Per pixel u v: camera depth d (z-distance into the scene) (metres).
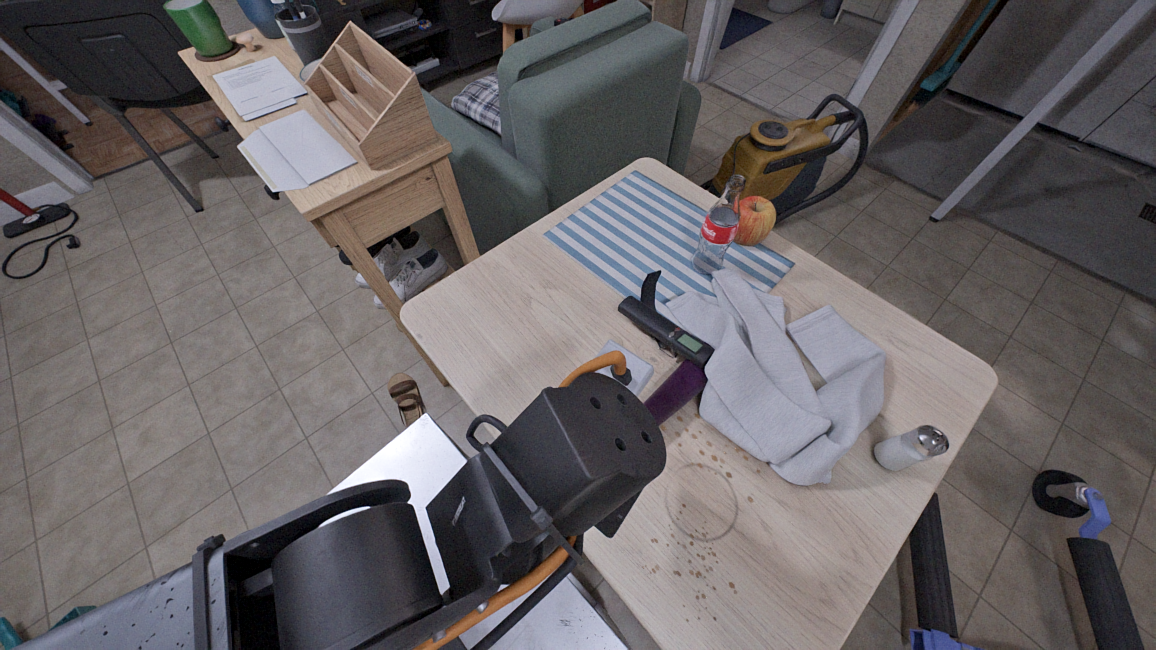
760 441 0.497
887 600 1.039
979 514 1.145
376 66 0.799
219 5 1.841
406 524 0.173
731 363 0.503
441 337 0.612
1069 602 1.034
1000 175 1.933
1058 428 1.275
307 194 0.700
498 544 0.182
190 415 1.322
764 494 0.490
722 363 0.507
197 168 2.013
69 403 1.348
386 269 1.306
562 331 0.616
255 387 1.374
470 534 0.195
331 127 0.807
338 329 1.496
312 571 0.148
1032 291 1.563
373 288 0.900
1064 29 1.876
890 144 2.071
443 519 0.211
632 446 0.185
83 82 1.351
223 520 1.153
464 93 1.410
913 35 1.596
